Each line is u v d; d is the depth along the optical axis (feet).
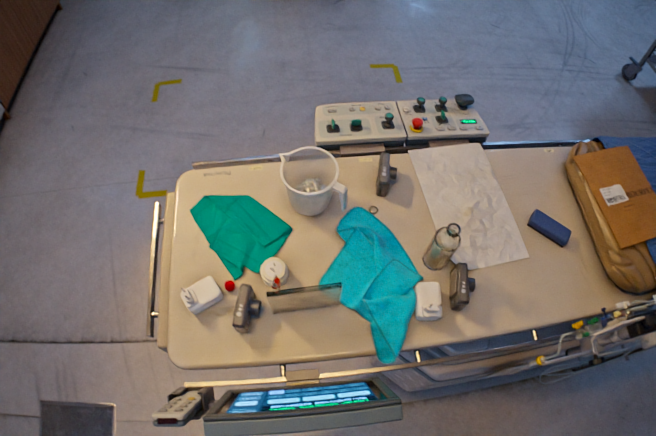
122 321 5.281
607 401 4.825
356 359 5.167
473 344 3.287
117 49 7.982
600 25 9.114
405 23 8.475
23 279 5.483
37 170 6.453
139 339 5.174
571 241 3.117
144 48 7.972
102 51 7.967
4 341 5.000
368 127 3.580
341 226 3.129
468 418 4.797
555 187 3.368
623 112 7.535
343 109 3.716
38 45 8.132
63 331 5.152
